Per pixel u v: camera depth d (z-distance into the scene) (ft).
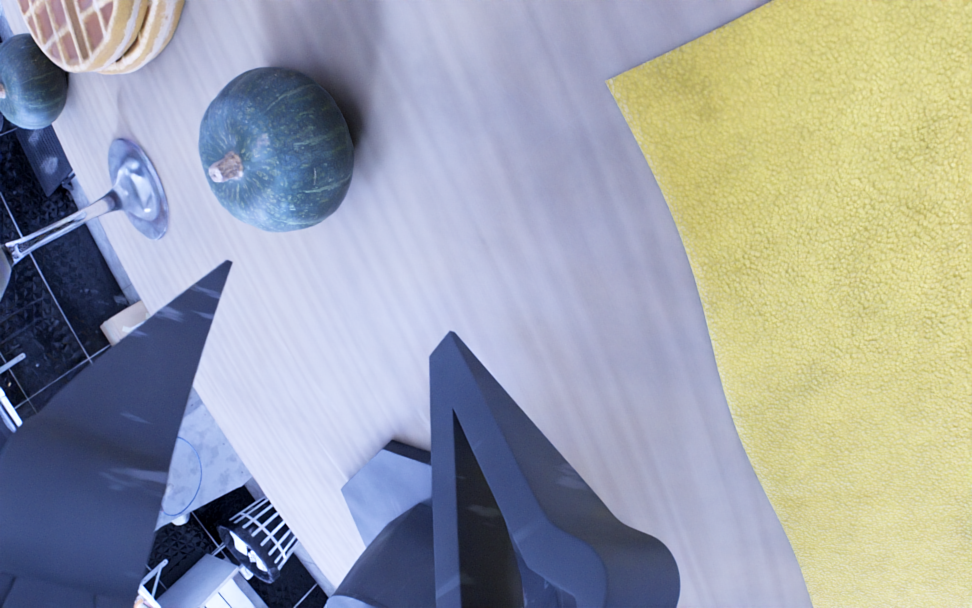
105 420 0.238
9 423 6.863
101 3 0.819
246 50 0.877
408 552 1.081
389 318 1.002
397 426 1.148
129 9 0.820
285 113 0.726
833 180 0.539
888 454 0.635
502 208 0.775
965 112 0.437
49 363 8.192
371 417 1.182
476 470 0.443
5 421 7.150
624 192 0.674
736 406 0.723
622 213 0.689
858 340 0.598
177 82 1.010
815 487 0.712
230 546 9.499
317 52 0.806
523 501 0.367
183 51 0.960
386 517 1.303
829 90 0.499
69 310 8.566
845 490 0.690
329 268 1.023
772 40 0.506
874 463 0.651
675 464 0.828
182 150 1.101
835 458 0.678
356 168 0.876
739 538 0.831
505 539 0.434
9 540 0.167
